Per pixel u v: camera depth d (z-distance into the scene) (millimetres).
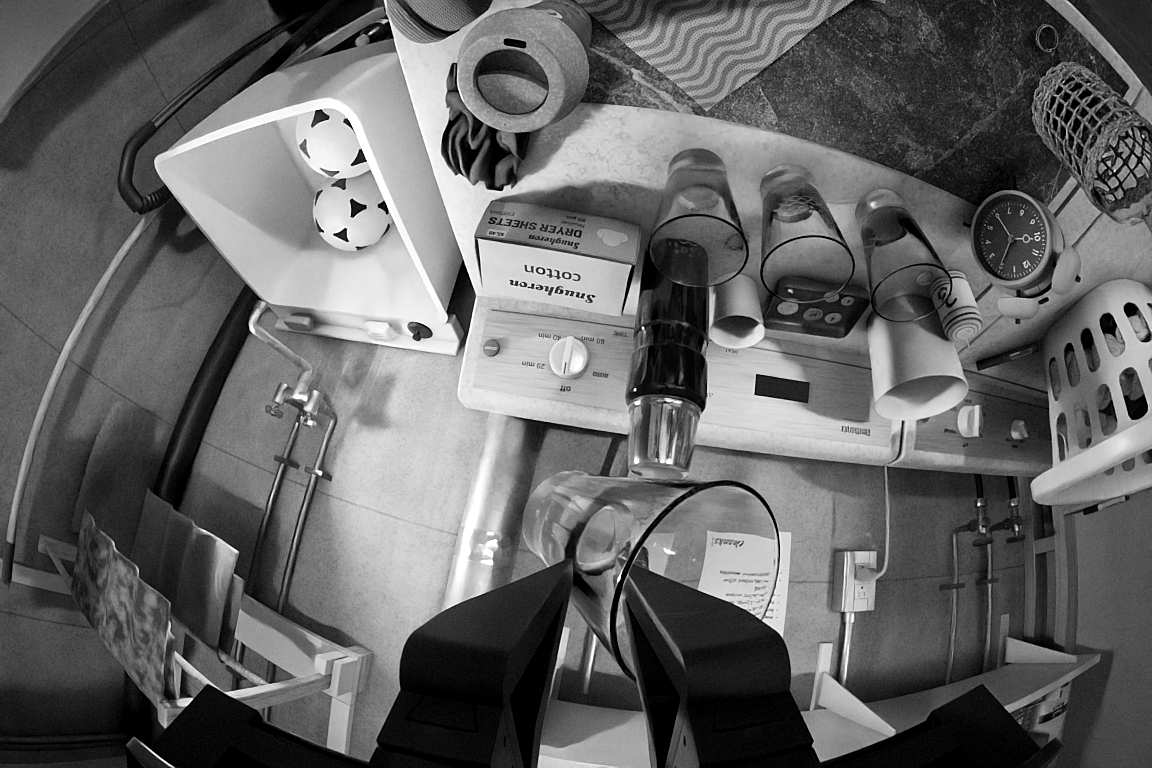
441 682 54
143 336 588
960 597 574
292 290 828
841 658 547
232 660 345
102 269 435
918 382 435
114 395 510
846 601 569
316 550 652
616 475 737
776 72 232
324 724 486
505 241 382
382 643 581
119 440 485
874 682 522
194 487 687
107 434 456
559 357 527
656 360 336
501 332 560
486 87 182
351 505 699
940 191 268
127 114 367
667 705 77
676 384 323
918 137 233
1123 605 242
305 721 481
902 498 693
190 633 342
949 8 130
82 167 303
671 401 322
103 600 198
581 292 434
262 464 728
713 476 733
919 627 560
